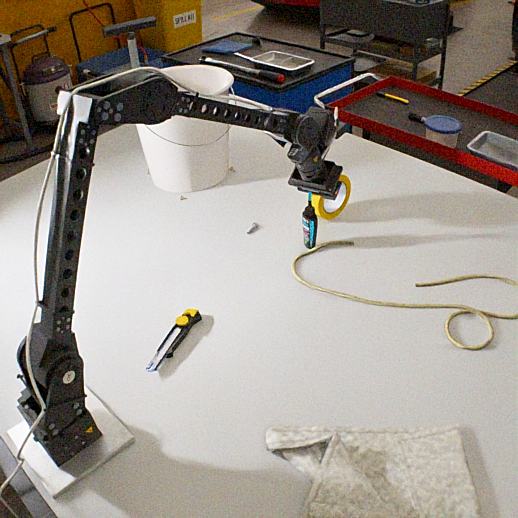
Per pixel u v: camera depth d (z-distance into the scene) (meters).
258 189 1.358
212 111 0.781
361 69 4.223
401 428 0.787
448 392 0.836
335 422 0.811
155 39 4.295
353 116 1.728
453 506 0.671
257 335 0.968
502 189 1.498
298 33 5.671
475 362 0.880
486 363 0.875
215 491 0.729
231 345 0.953
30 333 0.678
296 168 1.146
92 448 0.780
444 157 1.548
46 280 0.678
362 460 0.750
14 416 0.843
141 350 0.954
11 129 4.044
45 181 0.637
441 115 1.618
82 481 0.746
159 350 0.935
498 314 0.954
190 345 0.958
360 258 1.121
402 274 1.073
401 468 0.733
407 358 0.901
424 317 0.974
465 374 0.862
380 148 1.501
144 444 0.797
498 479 0.702
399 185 1.340
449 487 0.695
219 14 6.647
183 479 0.747
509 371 0.856
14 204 1.389
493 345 0.906
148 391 0.880
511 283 1.025
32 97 3.748
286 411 0.834
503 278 1.032
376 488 0.711
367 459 0.750
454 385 0.846
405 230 1.189
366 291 1.041
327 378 0.881
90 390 0.885
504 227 1.178
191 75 1.395
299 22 6.075
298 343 0.947
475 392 0.830
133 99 0.623
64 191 0.630
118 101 0.606
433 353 0.905
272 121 0.912
